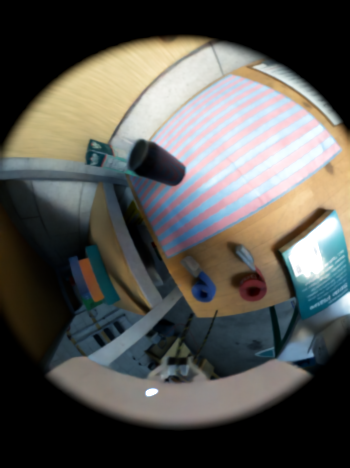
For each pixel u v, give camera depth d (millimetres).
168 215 252
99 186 277
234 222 174
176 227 245
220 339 1126
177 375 845
